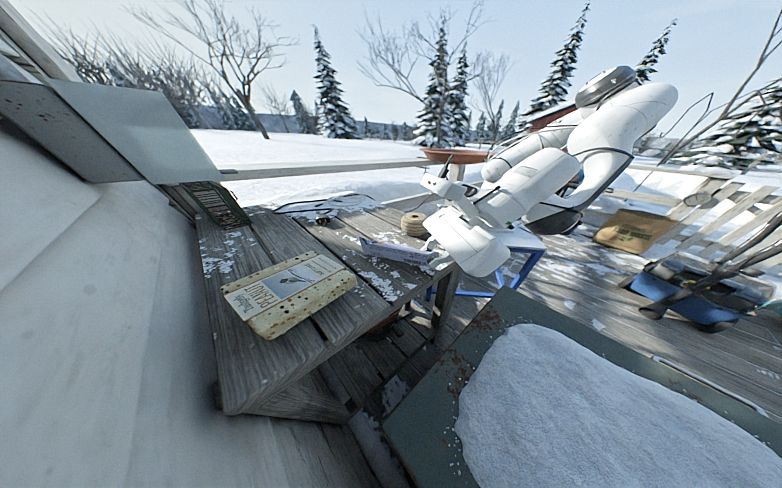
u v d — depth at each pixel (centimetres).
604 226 176.0
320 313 25.3
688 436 26.1
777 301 105.3
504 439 25.0
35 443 8.6
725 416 30.1
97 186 24.2
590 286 125.6
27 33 29.2
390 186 148.6
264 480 18.0
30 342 10.7
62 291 13.7
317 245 40.2
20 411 8.9
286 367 19.3
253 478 17.3
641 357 37.9
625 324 99.9
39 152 20.2
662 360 39.7
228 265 32.8
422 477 22.9
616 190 180.7
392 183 153.0
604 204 206.7
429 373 33.1
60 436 9.3
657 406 29.1
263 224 47.4
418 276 33.1
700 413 29.1
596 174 34.4
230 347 20.7
